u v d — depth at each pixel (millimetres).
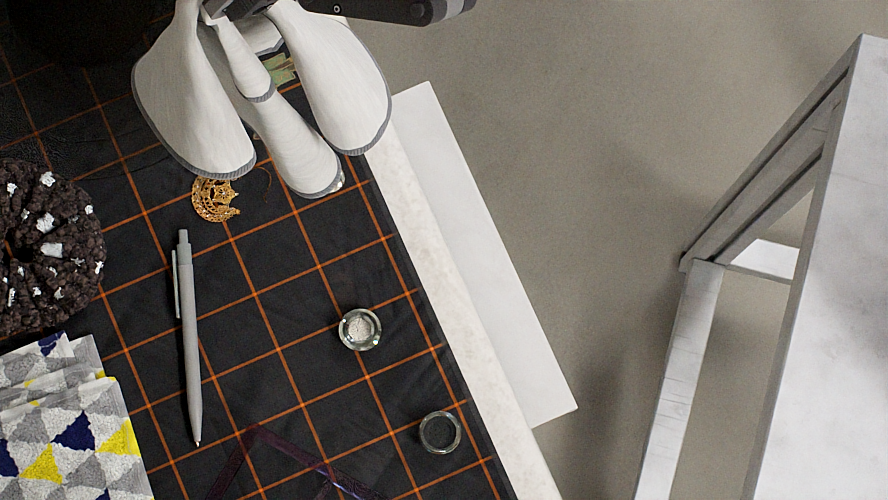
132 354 1046
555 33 1954
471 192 1080
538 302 1902
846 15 1950
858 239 1027
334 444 1034
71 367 1033
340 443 1034
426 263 1053
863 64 1045
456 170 1082
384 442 1034
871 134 1038
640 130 1933
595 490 1867
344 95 676
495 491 1028
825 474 1004
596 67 1946
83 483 1017
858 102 1041
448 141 1086
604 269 1907
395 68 1951
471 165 1930
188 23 606
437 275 1052
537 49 1951
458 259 1073
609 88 1942
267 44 811
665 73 1943
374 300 1048
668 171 1924
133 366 1045
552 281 1906
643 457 1741
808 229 1065
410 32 1957
